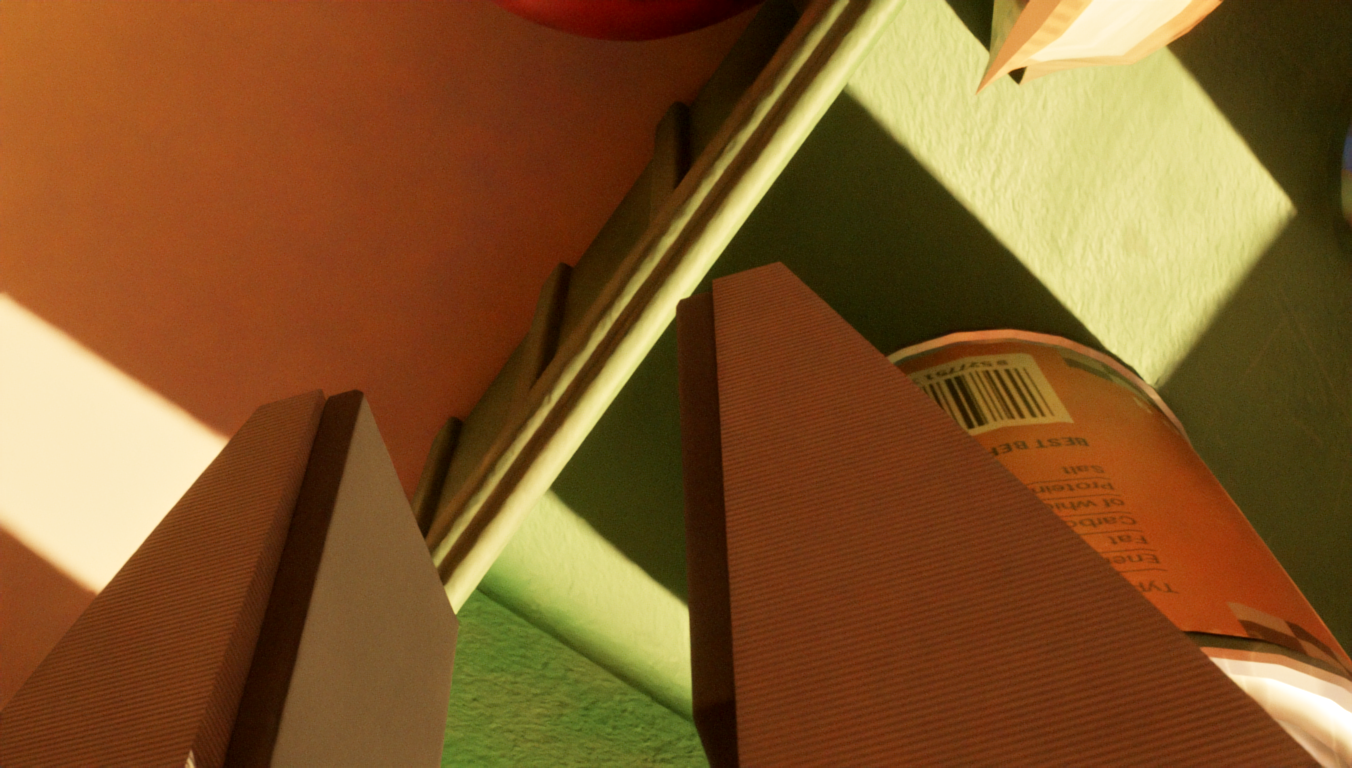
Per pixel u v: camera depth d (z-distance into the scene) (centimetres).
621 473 30.3
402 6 28.1
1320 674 19.6
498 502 21.8
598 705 29.7
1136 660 5.5
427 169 28.9
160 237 29.1
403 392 30.2
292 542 8.1
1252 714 5.1
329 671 7.7
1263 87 28.6
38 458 30.3
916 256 29.3
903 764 5.4
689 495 7.5
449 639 9.7
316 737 7.3
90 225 29.0
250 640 7.5
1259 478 30.8
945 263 29.4
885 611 6.1
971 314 29.7
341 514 8.4
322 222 29.2
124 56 28.1
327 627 7.8
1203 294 29.7
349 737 7.7
